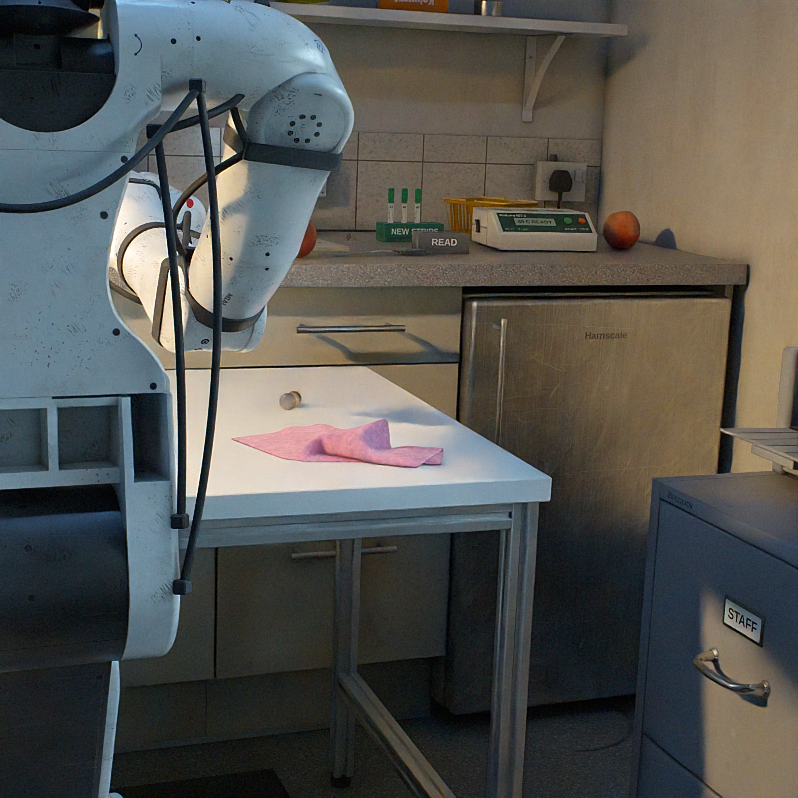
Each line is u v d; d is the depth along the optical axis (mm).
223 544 1641
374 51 3102
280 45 1238
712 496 1841
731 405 2874
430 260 2622
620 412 2756
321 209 3126
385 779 2586
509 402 2669
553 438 2716
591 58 3283
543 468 2722
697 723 1840
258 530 1660
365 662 2717
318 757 2662
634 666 2886
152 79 1193
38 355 1176
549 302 2658
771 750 1690
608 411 2747
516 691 1813
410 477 1723
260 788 2522
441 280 2572
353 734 2532
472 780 2595
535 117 3264
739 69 2809
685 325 2768
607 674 2867
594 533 2790
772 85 2710
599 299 2696
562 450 2728
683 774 1876
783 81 2678
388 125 3146
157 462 1247
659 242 3111
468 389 2641
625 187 3240
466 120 3207
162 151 1198
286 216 1326
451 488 1708
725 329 2802
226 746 2692
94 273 1188
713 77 2895
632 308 2720
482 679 2768
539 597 2776
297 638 2658
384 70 3118
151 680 2574
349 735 2530
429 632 2752
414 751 2205
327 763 2639
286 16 1261
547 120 3276
